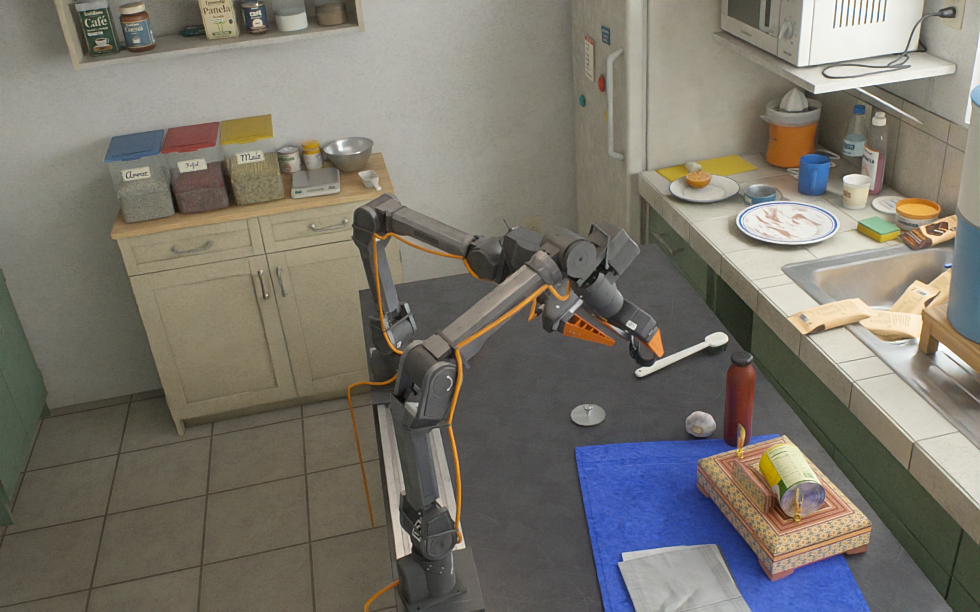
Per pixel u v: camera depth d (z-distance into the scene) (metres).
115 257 3.357
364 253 1.862
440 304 2.401
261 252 3.073
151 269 3.018
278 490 3.053
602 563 1.569
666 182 2.769
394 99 3.305
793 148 2.736
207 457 3.240
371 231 1.788
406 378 1.340
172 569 2.778
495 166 3.513
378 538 2.819
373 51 3.209
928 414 1.720
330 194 3.064
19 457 3.116
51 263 3.316
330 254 3.131
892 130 2.549
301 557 2.777
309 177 3.157
